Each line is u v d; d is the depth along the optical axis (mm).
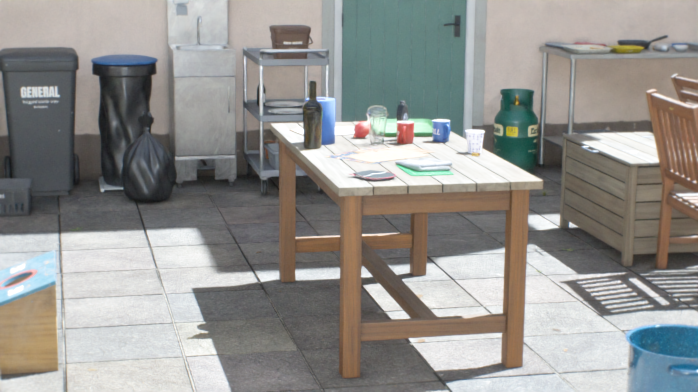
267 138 9257
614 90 9737
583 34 9601
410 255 6701
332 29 9196
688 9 9735
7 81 8244
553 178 9240
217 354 5447
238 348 5522
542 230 7687
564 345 5602
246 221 7837
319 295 6311
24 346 5177
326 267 6818
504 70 9527
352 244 5069
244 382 5117
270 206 8250
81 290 6356
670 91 9833
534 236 7533
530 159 9288
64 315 5992
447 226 7758
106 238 7388
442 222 7859
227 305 6133
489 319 5268
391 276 5884
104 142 8712
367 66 9309
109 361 5352
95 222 7773
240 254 7066
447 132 5943
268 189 8767
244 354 5447
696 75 9852
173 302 6171
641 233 6878
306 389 5055
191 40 8980
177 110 8662
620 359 5430
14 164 8385
